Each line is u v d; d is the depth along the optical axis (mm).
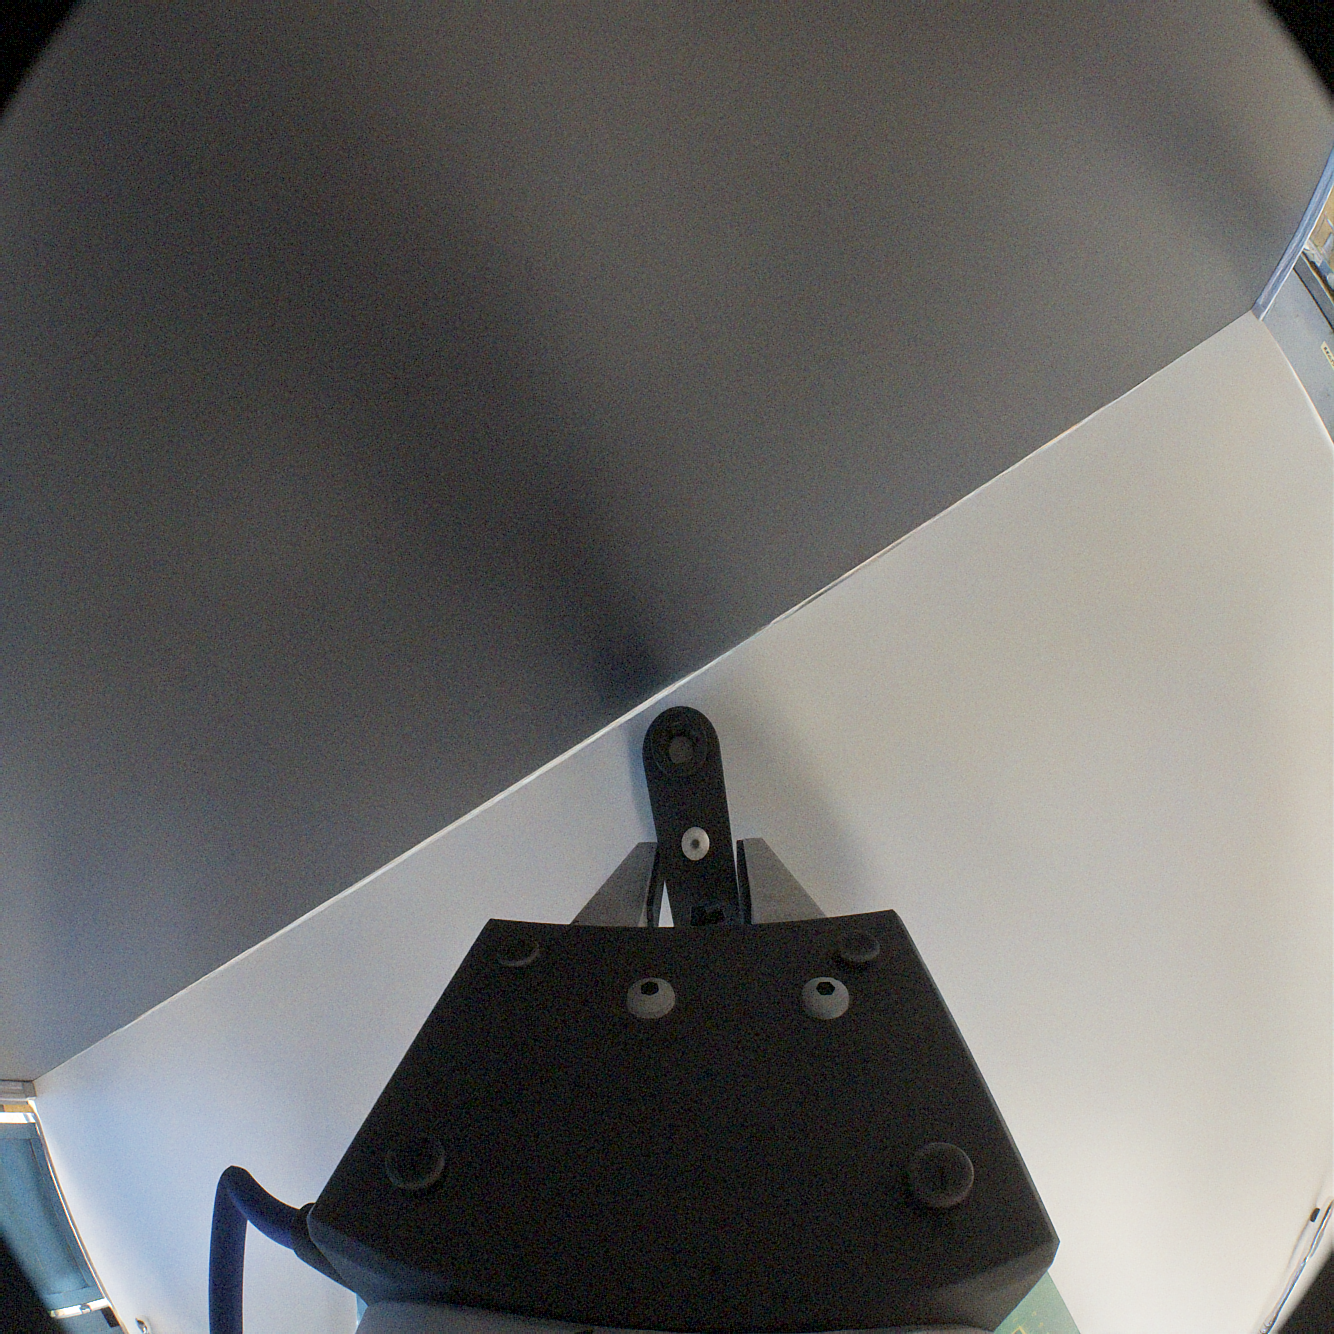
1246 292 185
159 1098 127
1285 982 94
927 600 174
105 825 54
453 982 56
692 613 135
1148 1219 82
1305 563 158
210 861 89
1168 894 130
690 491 91
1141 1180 92
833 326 73
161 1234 91
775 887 118
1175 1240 68
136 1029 138
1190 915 125
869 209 55
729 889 132
